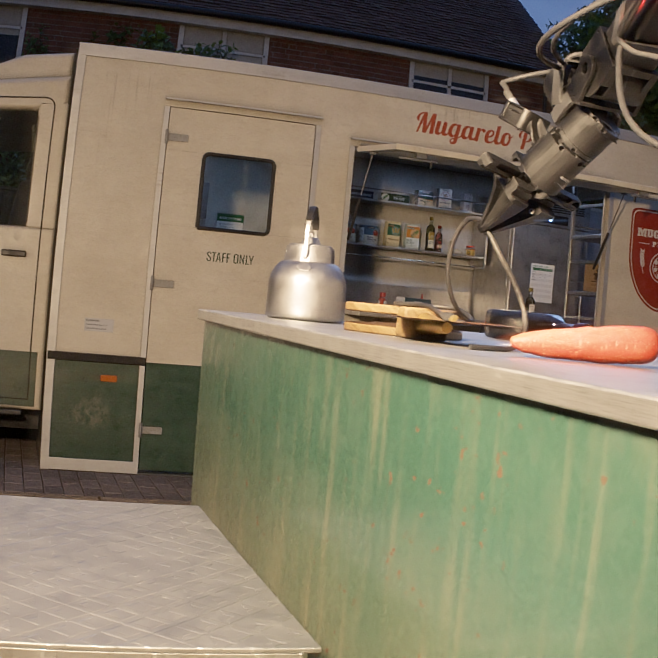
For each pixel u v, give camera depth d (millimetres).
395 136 5874
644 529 606
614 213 6358
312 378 1290
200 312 1976
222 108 5556
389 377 1040
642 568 603
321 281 1738
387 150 5361
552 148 1095
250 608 1057
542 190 1118
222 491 1734
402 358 979
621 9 970
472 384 831
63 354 5361
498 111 6060
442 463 902
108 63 5346
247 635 967
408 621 941
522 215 1160
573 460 695
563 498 702
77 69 5292
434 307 1286
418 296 8329
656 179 6448
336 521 1161
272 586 1396
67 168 5313
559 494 708
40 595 1010
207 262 5585
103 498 4819
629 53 978
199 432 1961
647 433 613
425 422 945
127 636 922
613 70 993
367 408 1094
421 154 5254
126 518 1413
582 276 8059
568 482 698
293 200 5712
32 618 934
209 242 5582
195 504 1954
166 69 5446
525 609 736
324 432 1227
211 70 5523
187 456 5614
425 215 8321
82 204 5356
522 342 1028
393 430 1018
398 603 968
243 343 1663
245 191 7855
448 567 870
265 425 1492
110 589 1066
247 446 1587
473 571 824
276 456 1423
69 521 1353
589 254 8716
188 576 1155
